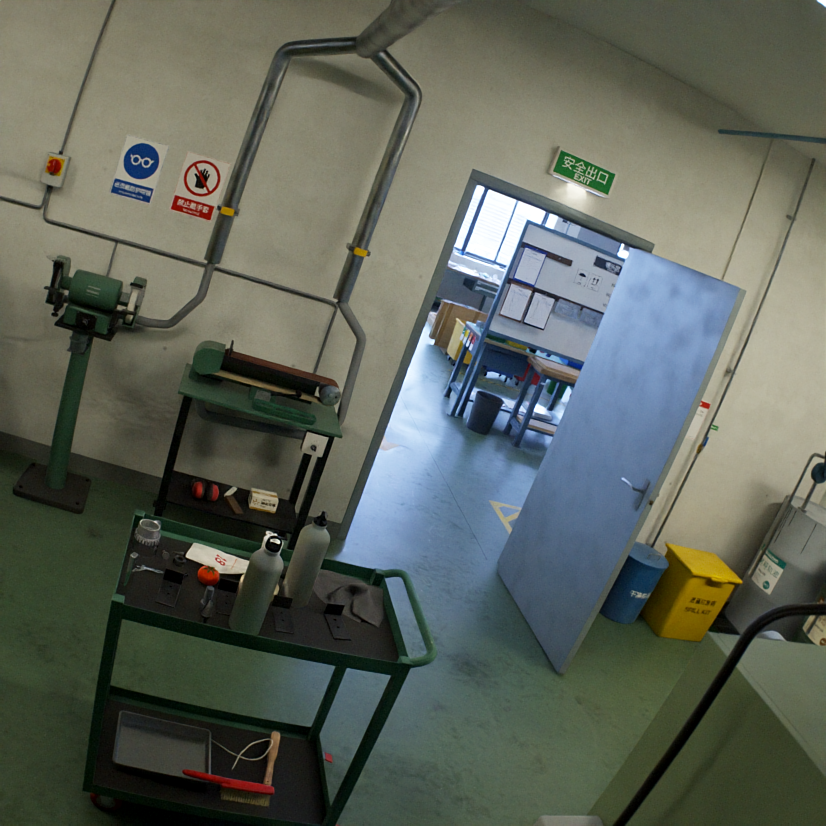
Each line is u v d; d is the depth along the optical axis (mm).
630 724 3362
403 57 3422
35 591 2773
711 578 4227
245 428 3616
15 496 3339
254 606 1760
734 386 4381
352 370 3723
